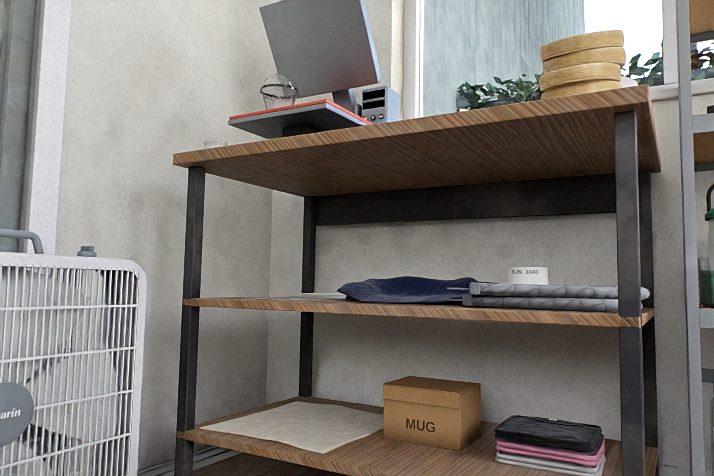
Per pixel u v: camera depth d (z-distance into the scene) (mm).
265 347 1839
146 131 1449
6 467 901
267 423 1328
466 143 1059
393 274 1636
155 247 1464
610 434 1314
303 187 1576
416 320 1587
